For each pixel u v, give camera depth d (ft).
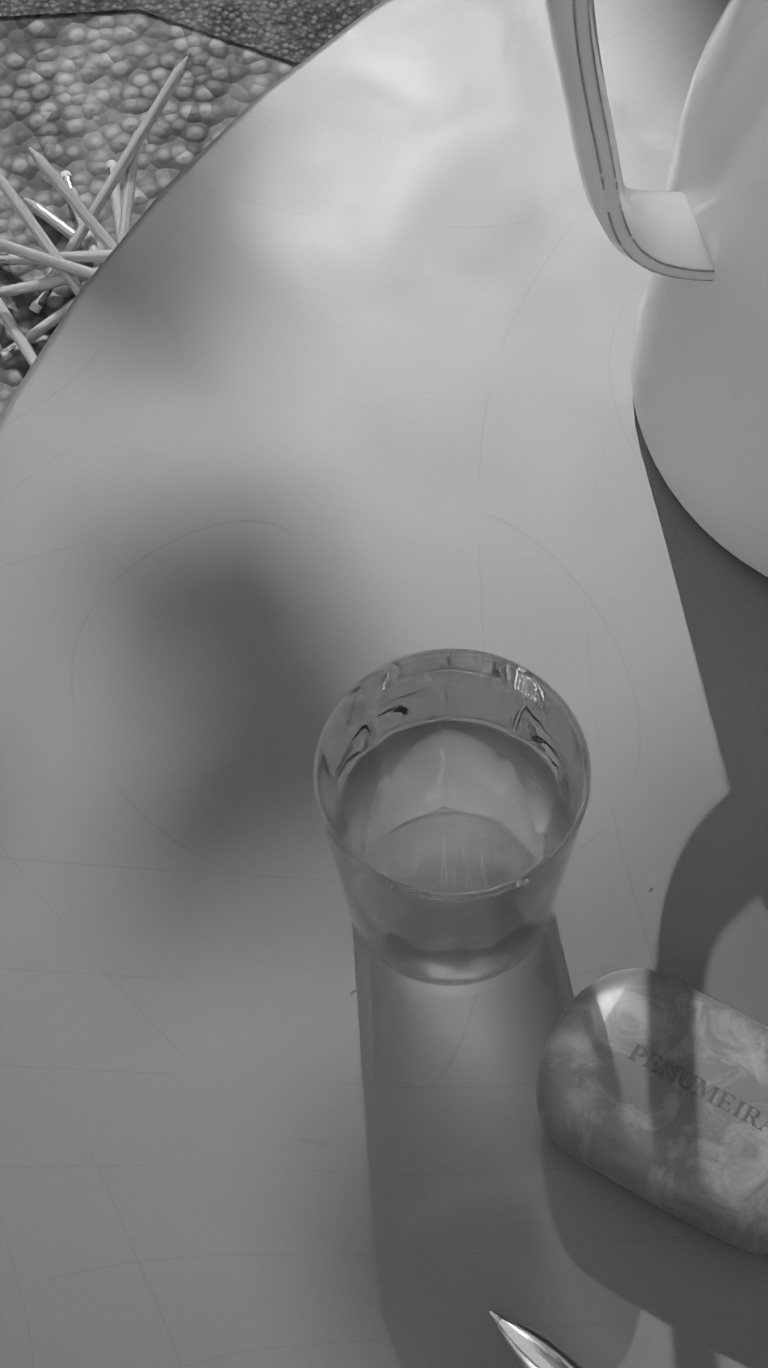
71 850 2.541
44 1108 2.431
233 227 2.850
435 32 2.960
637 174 2.873
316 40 5.926
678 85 2.924
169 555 2.678
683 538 2.679
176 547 2.682
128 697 2.610
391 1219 2.382
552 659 2.622
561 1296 2.351
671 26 2.959
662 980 2.390
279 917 2.508
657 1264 2.362
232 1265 2.366
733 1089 2.326
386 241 2.839
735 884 2.517
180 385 2.765
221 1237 2.377
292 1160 2.407
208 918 2.509
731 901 2.510
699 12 2.967
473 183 2.870
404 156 2.887
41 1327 2.345
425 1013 2.466
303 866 2.530
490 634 2.635
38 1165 2.408
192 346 2.785
